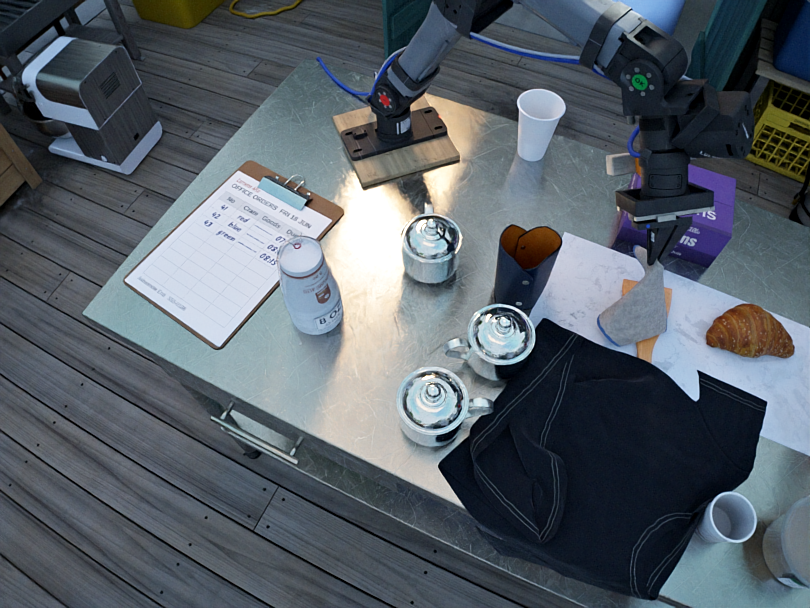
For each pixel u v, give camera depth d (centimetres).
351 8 272.2
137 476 156.6
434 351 81.7
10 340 178.9
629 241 91.2
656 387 76.5
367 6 273.0
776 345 78.2
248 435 85.5
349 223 93.5
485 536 75.8
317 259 72.1
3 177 199.2
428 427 67.5
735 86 228.5
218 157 101.6
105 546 146.4
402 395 69.5
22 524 148.5
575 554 67.2
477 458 73.0
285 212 94.2
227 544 147.6
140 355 178.6
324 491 155.1
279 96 110.0
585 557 67.0
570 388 76.6
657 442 73.9
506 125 105.3
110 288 87.4
